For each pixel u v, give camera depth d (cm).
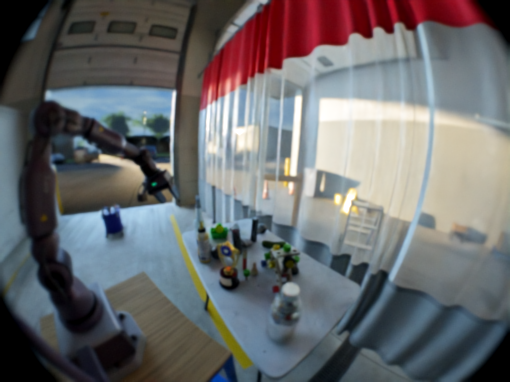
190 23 235.6
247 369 63.6
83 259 115.1
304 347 33.9
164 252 172.7
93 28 113.4
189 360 26.6
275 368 27.6
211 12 250.1
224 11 266.1
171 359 25.3
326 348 77.0
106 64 164.8
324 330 39.3
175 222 255.4
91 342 12.4
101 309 20.3
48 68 83.2
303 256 82.0
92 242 149.6
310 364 66.4
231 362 32.2
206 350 30.8
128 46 175.3
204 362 27.0
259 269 70.6
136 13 154.2
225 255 56.2
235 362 67.7
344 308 47.4
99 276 104.5
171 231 224.6
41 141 11.2
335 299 52.3
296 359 30.2
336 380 52.1
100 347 13.6
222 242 90.8
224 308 47.5
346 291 55.8
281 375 25.5
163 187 47.5
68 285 14.4
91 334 13.9
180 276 139.9
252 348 33.7
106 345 15.0
